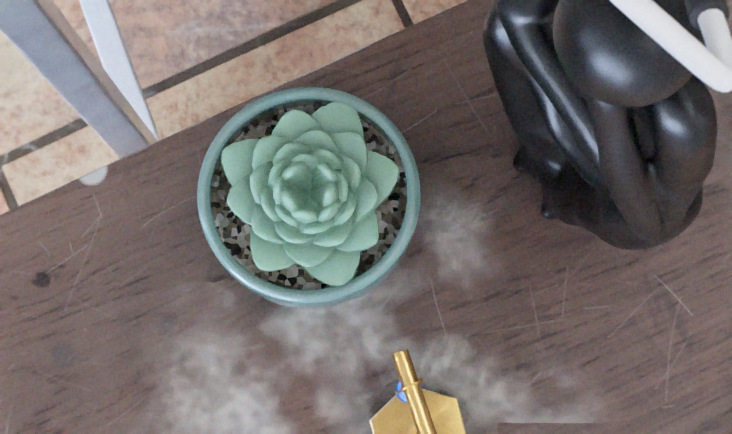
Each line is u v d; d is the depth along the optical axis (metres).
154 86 1.804
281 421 0.711
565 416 0.711
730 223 0.720
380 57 0.727
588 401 0.712
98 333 0.715
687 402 0.712
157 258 0.718
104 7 1.603
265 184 0.650
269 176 0.646
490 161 0.722
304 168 0.644
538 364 0.713
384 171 0.654
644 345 0.714
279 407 0.711
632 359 0.713
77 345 0.714
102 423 0.711
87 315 0.715
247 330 0.715
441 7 1.811
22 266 0.718
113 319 0.715
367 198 0.650
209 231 0.652
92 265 0.718
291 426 0.711
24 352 0.714
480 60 0.727
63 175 1.792
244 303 0.716
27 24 0.949
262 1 1.811
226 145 0.661
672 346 0.714
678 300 0.716
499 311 0.716
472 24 0.729
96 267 0.718
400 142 0.655
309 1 1.811
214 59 1.807
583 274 0.717
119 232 0.719
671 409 0.711
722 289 0.717
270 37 1.809
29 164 1.793
